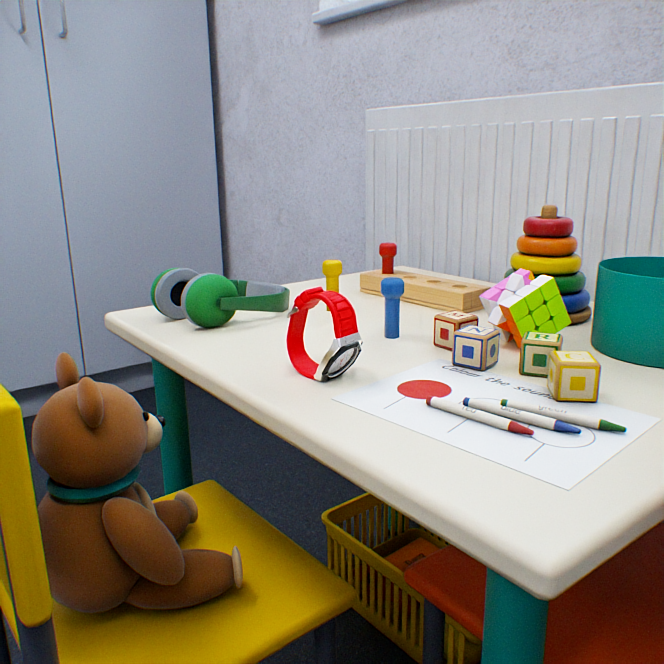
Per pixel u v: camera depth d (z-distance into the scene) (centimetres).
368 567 99.6
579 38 96.2
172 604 56.3
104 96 164.9
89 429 50.8
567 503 36.7
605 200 88.4
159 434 57.1
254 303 75.1
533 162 96.9
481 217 106.7
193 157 183.2
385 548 111.4
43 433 51.3
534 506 36.5
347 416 49.2
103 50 162.5
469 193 107.3
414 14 121.2
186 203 184.8
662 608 57.3
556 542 33.1
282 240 172.5
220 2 176.3
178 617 57.0
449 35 115.5
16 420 37.7
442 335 65.2
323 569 63.3
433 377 57.3
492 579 40.0
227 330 73.6
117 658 52.5
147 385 195.6
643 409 49.7
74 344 173.4
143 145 173.7
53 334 169.5
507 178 100.7
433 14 117.6
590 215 91.0
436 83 119.9
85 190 166.9
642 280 57.9
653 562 63.7
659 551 65.4
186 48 175.4
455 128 107.8
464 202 109.1
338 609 59.1
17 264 160.5
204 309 72.0
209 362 62.4
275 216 173.1
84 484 52.1
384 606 96.0
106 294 175.9
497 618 40.2
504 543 33.5
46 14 153.0
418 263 120.1
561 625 55.4
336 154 147.5
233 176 187.6
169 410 83.4
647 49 88.6
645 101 82.2
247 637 54.6
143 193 176.4
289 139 161.5
